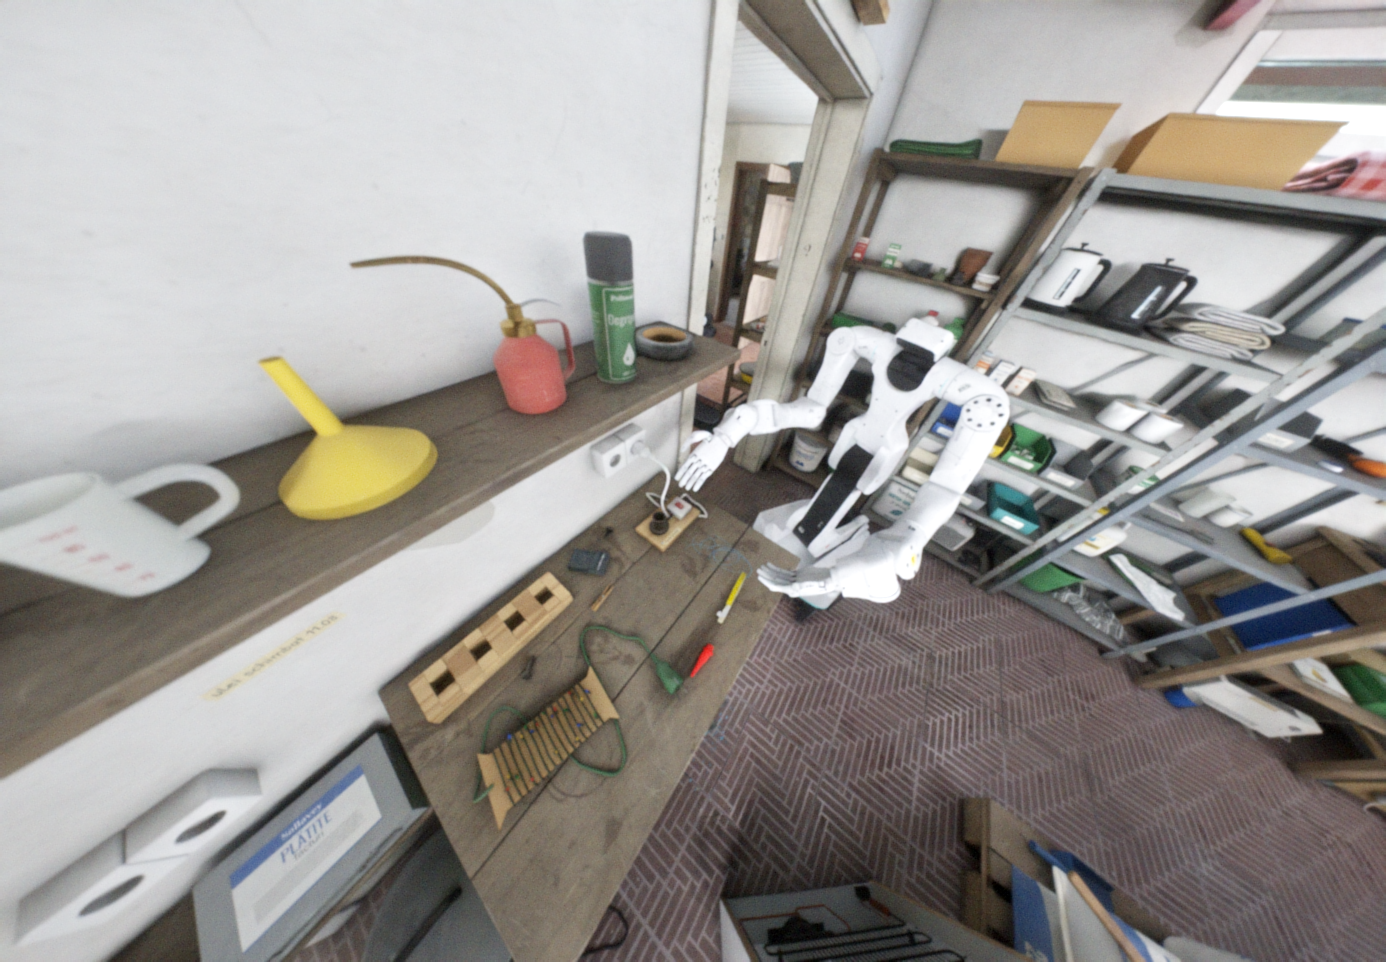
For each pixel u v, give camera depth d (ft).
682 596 2.513
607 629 2.239
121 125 0.603
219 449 0.923
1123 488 3.964
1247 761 4.128
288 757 1.532
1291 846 3.468
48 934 0.941
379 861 1.567
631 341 1.465
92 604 0.595
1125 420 3.769
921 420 5.586
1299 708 4.723
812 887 3.020
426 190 1.044
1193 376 3.828
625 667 2.082
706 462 2.741
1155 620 5.427
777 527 5.176
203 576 0.667
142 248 0.684
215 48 0.644
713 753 3.786
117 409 0.748
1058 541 5.144
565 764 1.674
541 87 1.155
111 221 0.640
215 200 0.733
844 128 3.704
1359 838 3.556
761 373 6.262
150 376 0.768
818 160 4.013
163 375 0.784
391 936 1.831
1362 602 3.217
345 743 1.785
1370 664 3.684
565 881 1.362
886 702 4.391
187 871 1.355
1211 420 3.629
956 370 2.510
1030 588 5.659
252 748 1.370
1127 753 4.113
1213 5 2.667
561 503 2.461
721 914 2.791
